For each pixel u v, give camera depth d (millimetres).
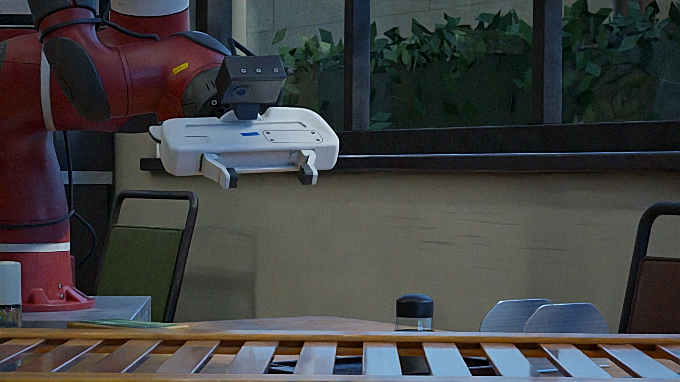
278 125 1867
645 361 877
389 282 3071
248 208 3483
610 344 966
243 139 1816
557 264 2692
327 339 971
